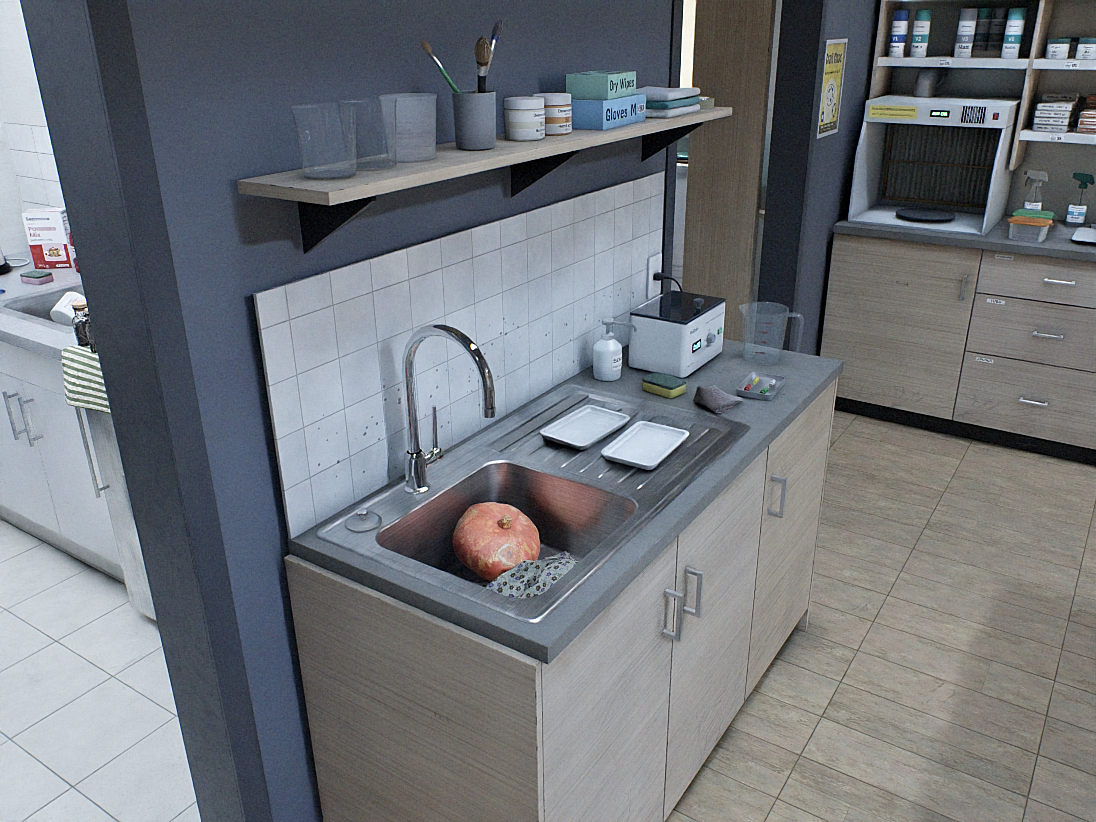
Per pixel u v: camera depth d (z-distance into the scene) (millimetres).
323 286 1579
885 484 3689
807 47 3480
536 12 1970
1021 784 2252
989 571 3108
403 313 1767
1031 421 3854
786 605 2554
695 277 4099
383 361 1748
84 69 1219
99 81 1210
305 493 1648
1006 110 3636
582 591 1485
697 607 1827
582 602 1457
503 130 1961
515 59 1943
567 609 1440
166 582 1587
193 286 1399
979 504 3531
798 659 2697
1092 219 3992
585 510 1839
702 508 1780
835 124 3827
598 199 2290
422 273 1789
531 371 2198
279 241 1519
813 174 3745
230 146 1402
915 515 3459
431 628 1474
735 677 2278
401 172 1446
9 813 2204
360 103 1604
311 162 1540
